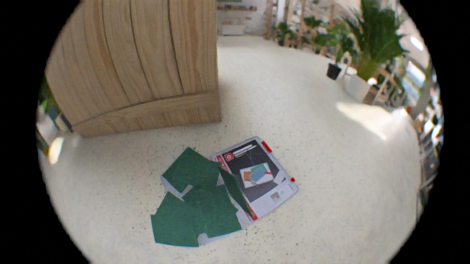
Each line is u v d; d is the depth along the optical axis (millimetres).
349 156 449
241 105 699
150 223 234
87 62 137
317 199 327
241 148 490
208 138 522
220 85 874
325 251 162
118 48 200
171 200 301
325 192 341
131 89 345
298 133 560
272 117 635
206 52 333
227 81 927
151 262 113
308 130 576
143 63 291
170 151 460
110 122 399
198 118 553
